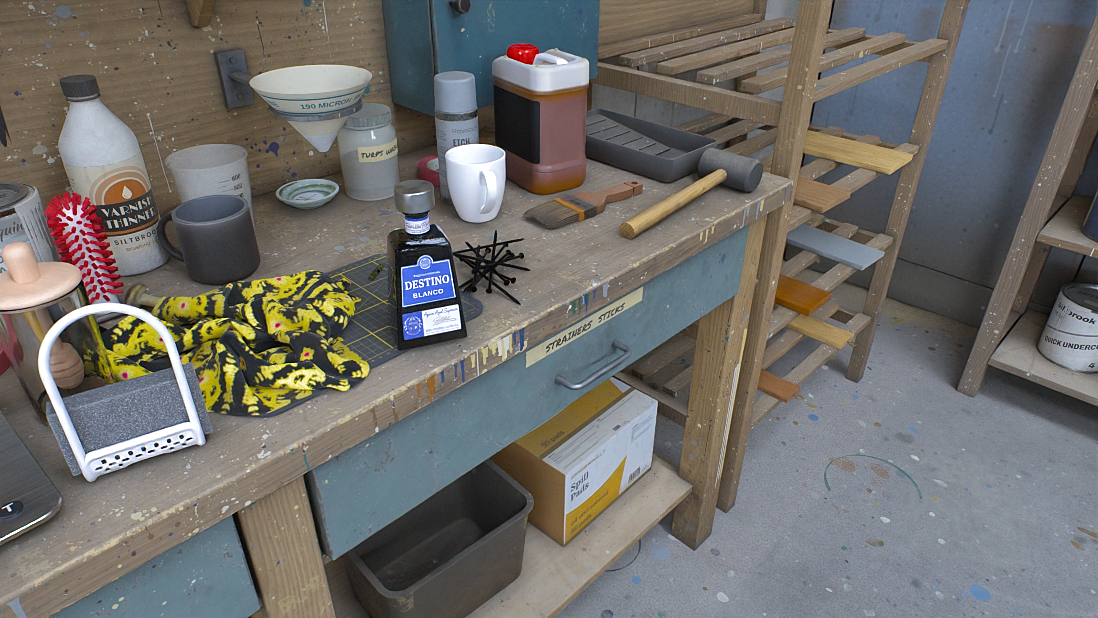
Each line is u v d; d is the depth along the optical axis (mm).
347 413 704
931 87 1774
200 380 722
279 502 715
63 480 625
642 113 1882
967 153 2300
